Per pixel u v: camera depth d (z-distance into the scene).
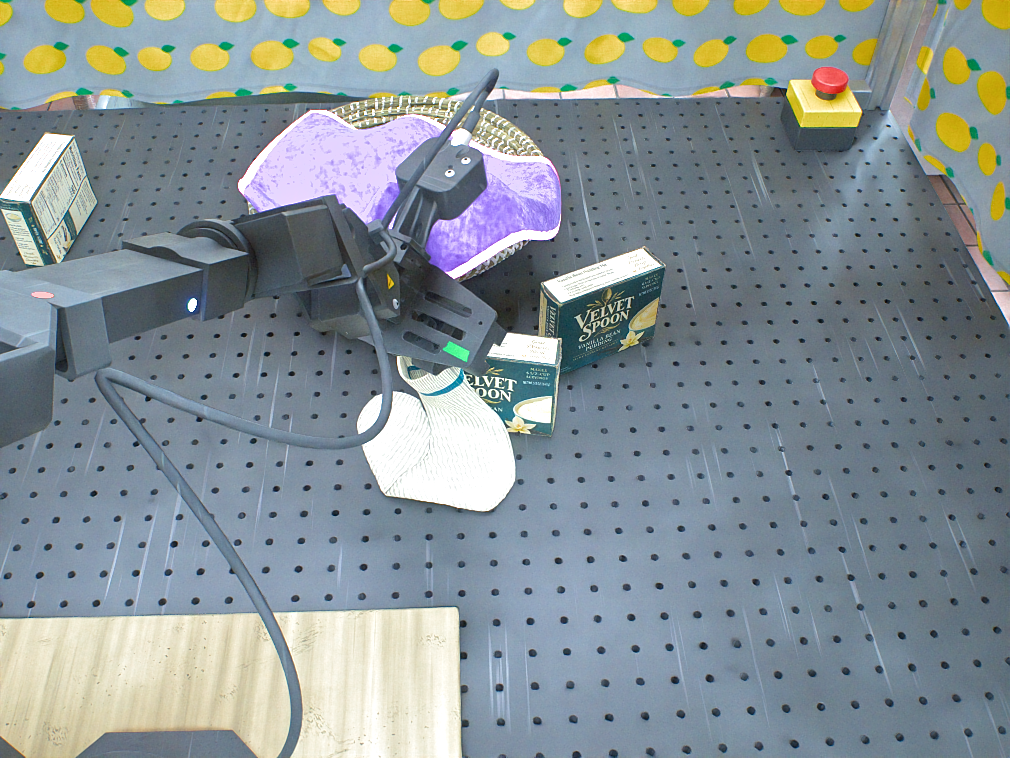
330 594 0.720
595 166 1.079
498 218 0.839
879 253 0.987
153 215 1.013
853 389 0.862
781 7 1.120
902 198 1.050
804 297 0.941
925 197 1.052
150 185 1.048
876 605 0.718
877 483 0.793
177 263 0.414
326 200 0.489
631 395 0.854
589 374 0.870
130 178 1.056
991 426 0.835
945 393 0.860
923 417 0.841
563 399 0.850
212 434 0.819
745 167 1.082
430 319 0.646
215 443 0.812
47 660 0.663
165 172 1.063
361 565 0.738
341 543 0.749
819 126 1.081
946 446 0.820
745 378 0.869
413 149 0.954
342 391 0.853
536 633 0.700
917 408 0.848
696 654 0.691
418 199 0.617
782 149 1.107
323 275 0.471
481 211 0.835
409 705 0.647
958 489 0.790
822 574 0.735
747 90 2.700
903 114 2.093
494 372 0.770
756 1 1.112
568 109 1.155
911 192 1.057
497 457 0.802
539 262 0.970
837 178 1.072
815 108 1.069
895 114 2.092
